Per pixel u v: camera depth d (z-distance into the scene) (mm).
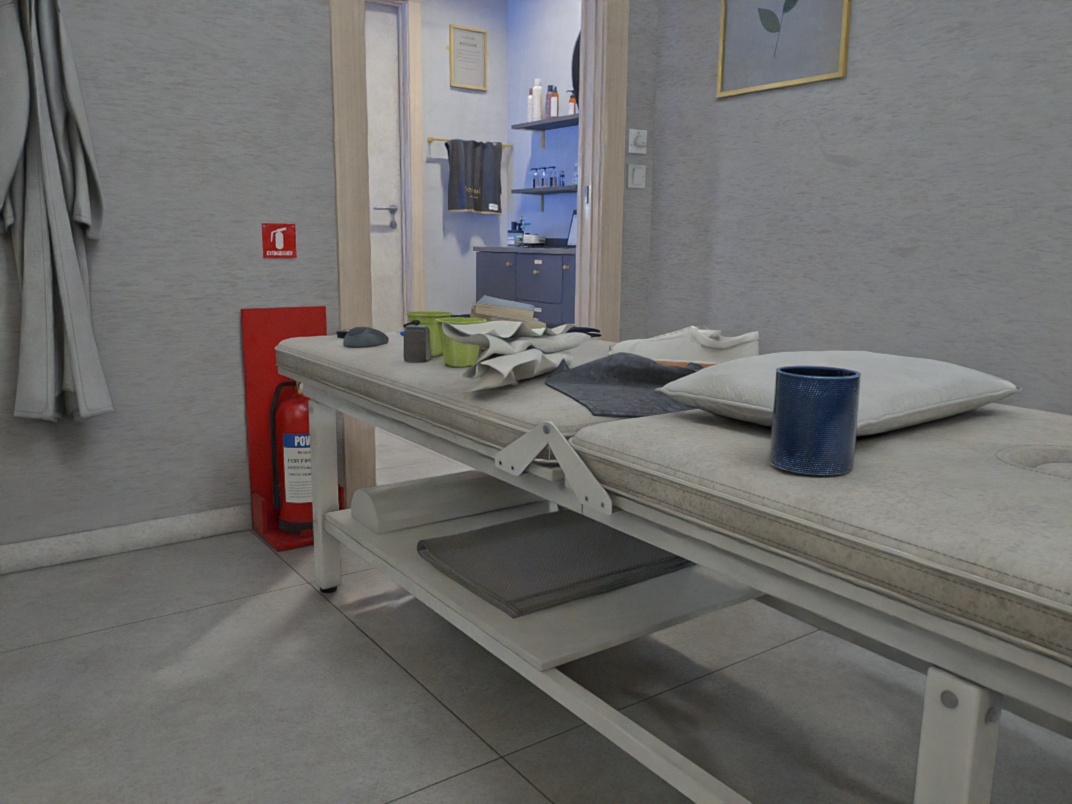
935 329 2400
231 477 2504
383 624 1942
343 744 1481
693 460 970
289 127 2440
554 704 1617
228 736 1500
